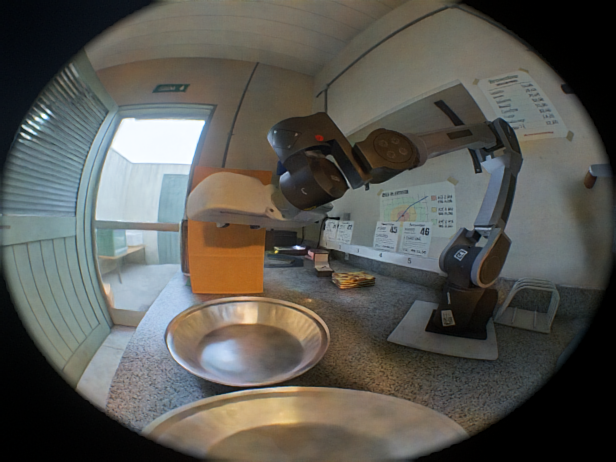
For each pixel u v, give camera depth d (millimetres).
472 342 118
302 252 834
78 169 454
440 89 201
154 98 714
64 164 315
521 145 192
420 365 115
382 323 232
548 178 145
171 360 103
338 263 693
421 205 503
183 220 401
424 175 489
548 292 99
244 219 222
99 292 647
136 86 594
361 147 153
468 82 245
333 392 74
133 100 629
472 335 129
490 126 157
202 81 854
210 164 976
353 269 598
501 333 112
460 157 369
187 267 397
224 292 333
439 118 304
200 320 184
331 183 162
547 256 149
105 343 414
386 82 556
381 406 51
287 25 528
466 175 361
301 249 842
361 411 53
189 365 84
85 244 600
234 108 1003
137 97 638
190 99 848
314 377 118
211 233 321
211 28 416
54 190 282
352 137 498
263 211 188
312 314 214
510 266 239
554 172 124
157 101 733
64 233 385
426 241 322
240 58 916
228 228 333
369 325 229
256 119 1082
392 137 153
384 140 153
